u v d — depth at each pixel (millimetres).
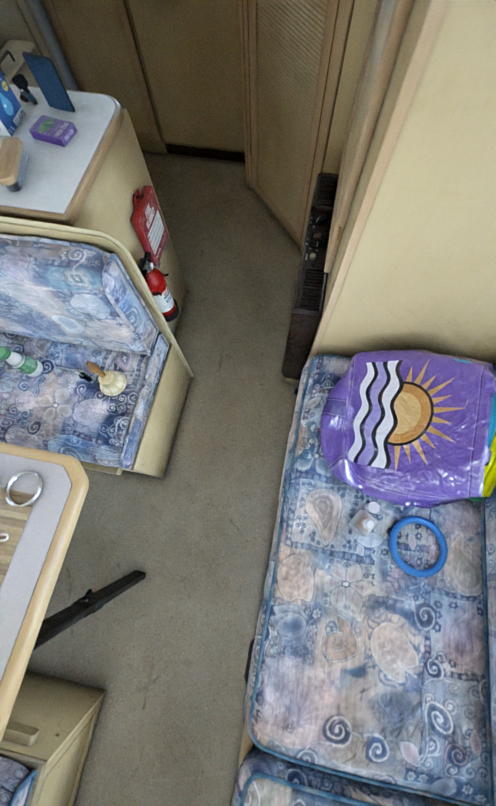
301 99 1155
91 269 703
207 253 1687
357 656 738
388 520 819
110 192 869
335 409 868
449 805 694
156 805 1004
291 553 813
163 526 1263
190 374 1432
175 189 1836
